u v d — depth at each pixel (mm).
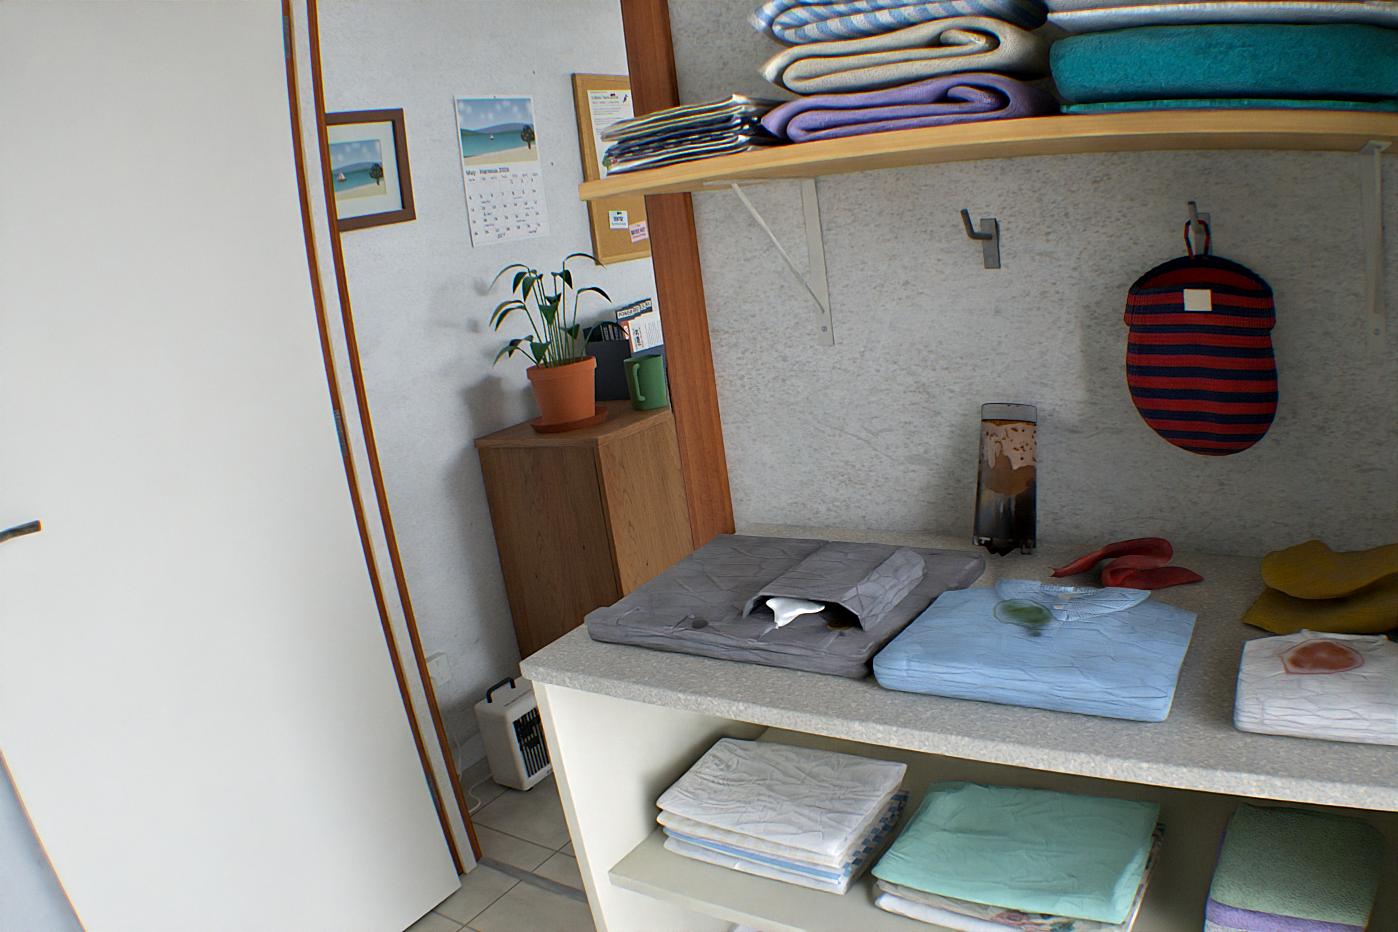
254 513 1548
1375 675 639
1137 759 648
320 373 1641
